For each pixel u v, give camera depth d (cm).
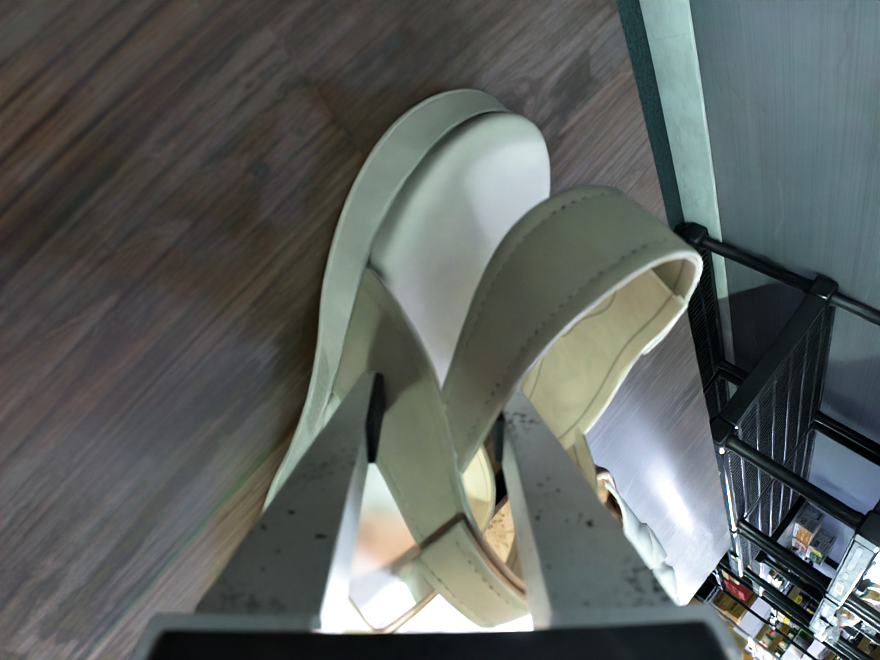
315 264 20.4
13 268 14.5
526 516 12.4
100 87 14.1
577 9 22.8
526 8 21.2
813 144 139.8
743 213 179.7
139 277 16.8
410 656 6.8
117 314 16.8
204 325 18.7
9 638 18.9
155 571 21.7
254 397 21.2
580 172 27.3
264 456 22.7
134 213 15.9
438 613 37.8
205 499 21.8
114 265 16.2
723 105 151.1
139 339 17.6
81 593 20.0
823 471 284.1
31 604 18.9
